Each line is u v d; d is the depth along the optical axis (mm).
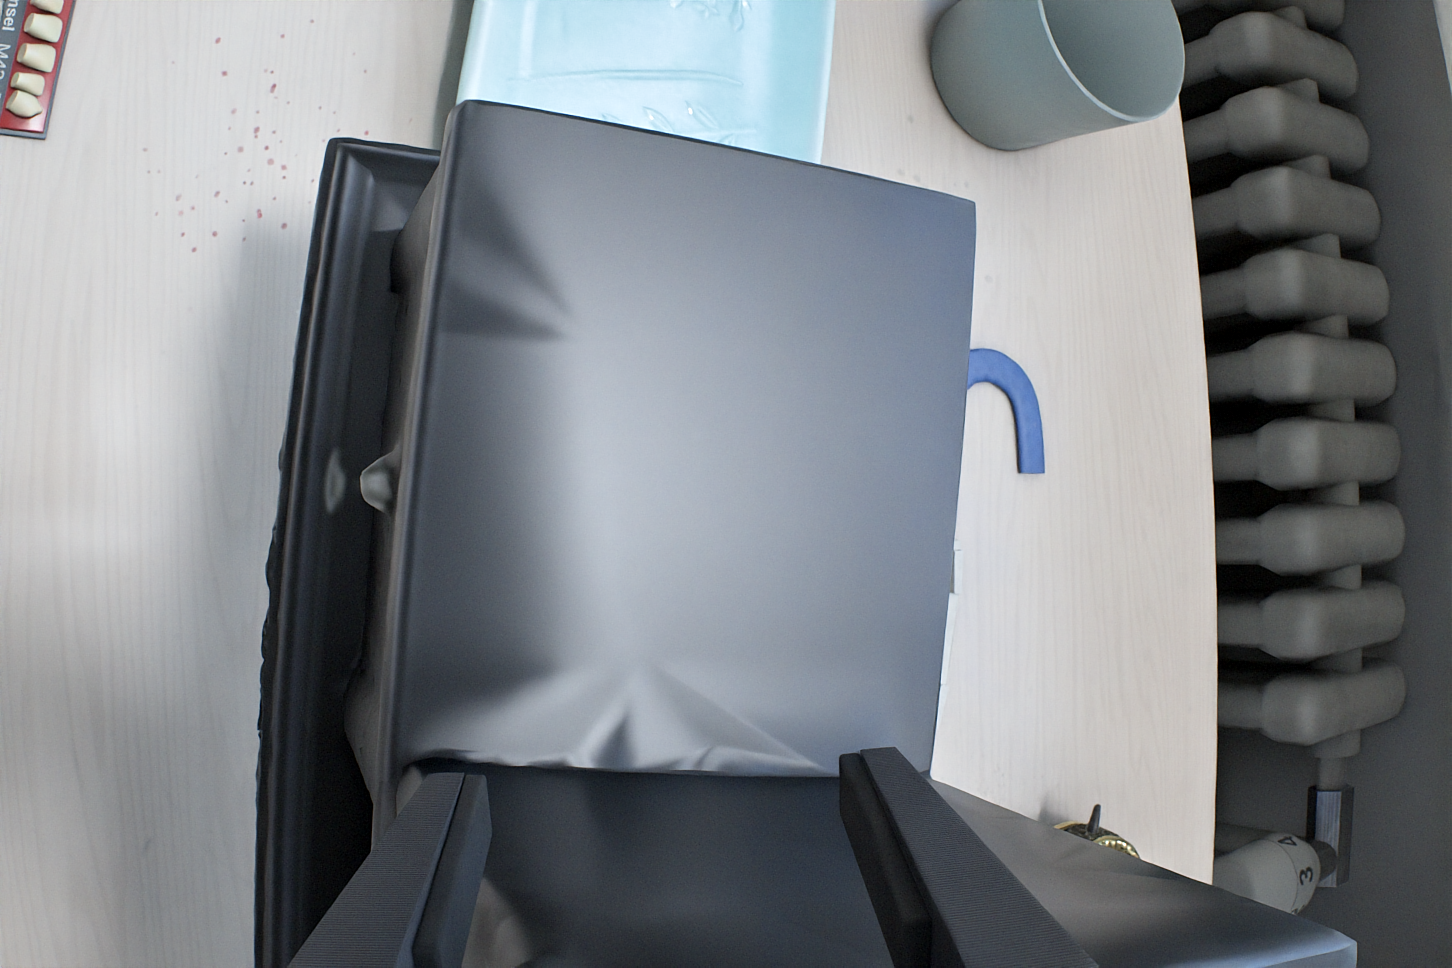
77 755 331
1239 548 637
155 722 343
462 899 95
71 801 329
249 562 360
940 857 91
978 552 485
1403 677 636
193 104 358
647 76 417
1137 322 535
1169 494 538
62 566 334
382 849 97
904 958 85
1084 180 526
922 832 96
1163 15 460
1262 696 622
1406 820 669
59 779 328
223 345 360
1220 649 818
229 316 361
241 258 364
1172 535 538
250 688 358
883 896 93
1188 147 662
